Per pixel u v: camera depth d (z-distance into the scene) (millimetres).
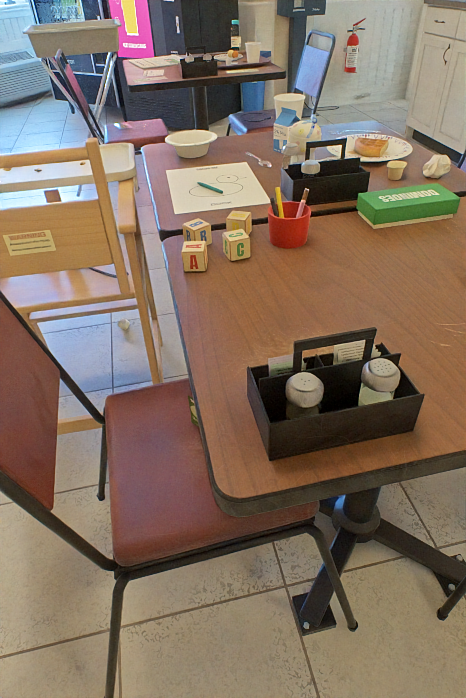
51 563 1178
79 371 1734
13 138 4192
